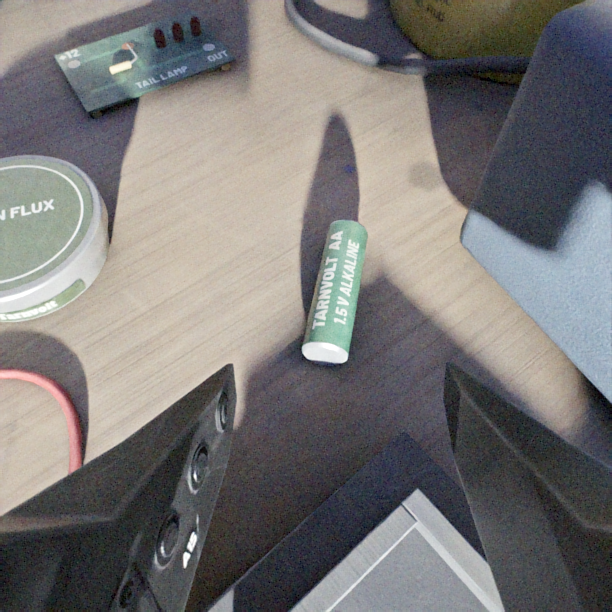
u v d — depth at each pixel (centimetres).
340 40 24.3
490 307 17.7
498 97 23.2
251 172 21.0
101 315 17.6
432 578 12.7
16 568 5.4
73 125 22.4
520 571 8.7
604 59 10.9
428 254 18.9
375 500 13.6
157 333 17.3
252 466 15.1
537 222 14.4
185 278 18.4
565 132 12.3
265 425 15.7
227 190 20.5
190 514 9.9
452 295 18.0
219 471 11.3
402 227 19.5
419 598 12.5
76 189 17.9
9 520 6.8
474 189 20.5
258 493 14.7
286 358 16.8
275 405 16.0
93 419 15.8
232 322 17.5
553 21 11.6
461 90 23.5
